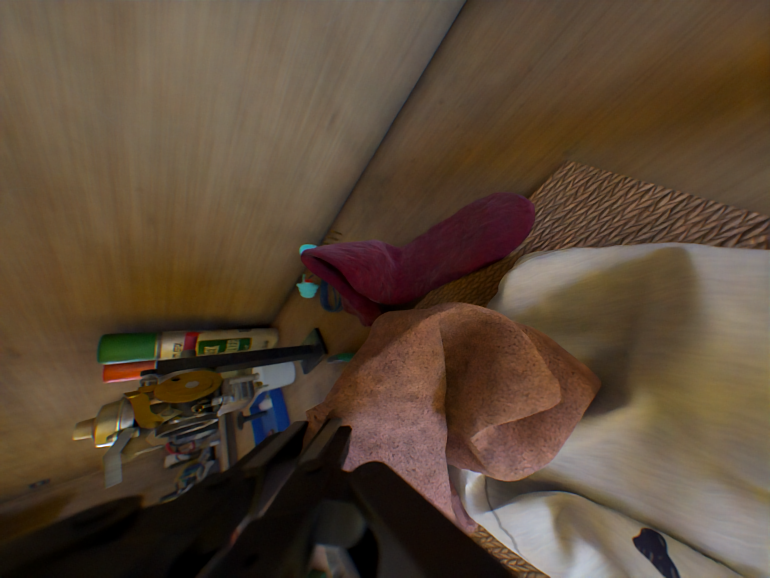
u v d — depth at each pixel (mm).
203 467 594
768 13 88
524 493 129
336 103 206
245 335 404
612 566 97
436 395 119
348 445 92
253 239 290
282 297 418
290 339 404
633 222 108
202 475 583
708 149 97
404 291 201
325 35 169
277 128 204
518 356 92
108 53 139
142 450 157
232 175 220
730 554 82
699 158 98
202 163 203
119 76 147
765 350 66
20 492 703
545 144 140
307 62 177
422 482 109
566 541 102
